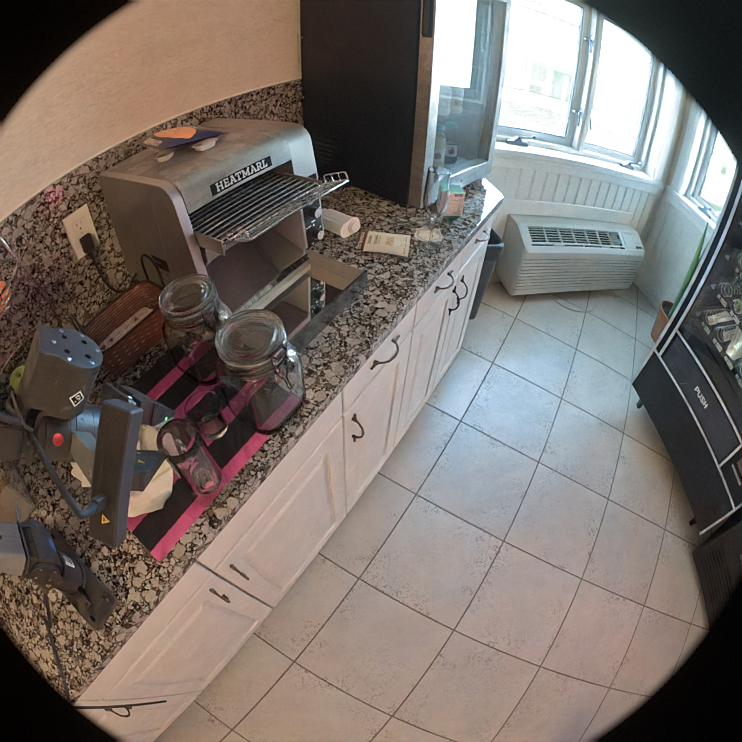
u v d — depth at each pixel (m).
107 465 0.266
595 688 0.910
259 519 0.711
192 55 0.661
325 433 0.806
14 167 0.452
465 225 1.046
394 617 1.206
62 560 0.402
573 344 2.033
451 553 1.356
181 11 0.533
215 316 0.598
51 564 0.348
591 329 2.118
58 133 0.505
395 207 1.097
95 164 0.626
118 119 0.619
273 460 0.607
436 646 1.128
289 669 1.069
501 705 0.945
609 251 1.977
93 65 0.464
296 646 1.129
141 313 0.746
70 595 0.407
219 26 0.653
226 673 1.035
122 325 0.745
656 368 1.461
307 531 1.020
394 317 0.800
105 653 0.373
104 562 0.470
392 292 0.849
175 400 0.666
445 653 1.109
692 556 1.192
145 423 0.378
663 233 2.033
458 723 0.916
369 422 1.047
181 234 0.591
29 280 0.610
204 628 0.701
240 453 0.607
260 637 1.143
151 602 0.446
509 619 1.173
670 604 1.070
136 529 0.512
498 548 1.358
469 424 1.713
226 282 0.788
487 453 1.622
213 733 0.855
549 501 1.470
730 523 1.041
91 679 0.345
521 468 1.572
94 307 0.816
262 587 0.912
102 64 0.482
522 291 2.112
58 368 0.258
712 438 1.109
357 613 1.217
